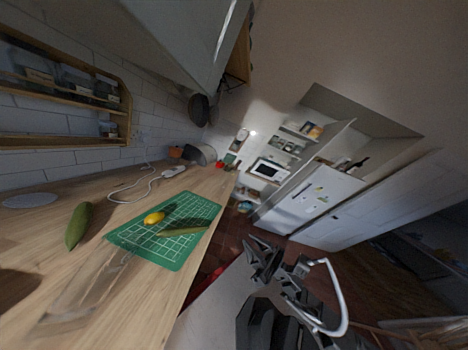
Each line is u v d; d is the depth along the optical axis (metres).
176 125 0.769
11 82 0.236
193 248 0.363
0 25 0.199
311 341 0.294
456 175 1.032
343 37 0.794
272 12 0.779
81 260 0.252
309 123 1.393
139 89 0.450
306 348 0.282
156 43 0.169
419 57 0.796
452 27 0.720
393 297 1.516
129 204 0.418
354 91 0.926
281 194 1.470
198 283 0.884
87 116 0.369
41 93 0.246
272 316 0.363
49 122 0.311
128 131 0.440
